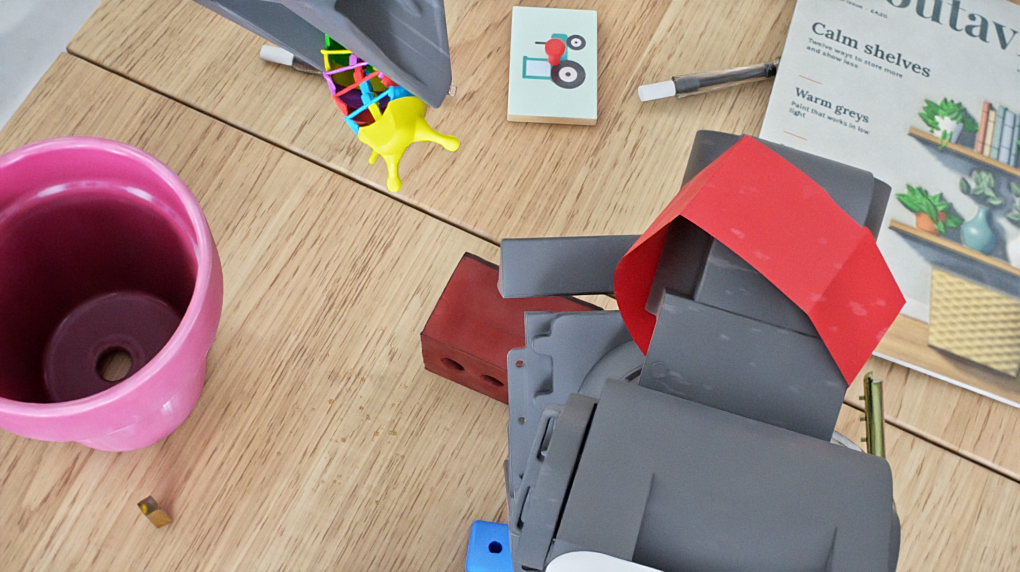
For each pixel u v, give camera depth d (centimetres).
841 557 23.5
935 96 72.3
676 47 74.2
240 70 72.1
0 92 105.2
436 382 64.2
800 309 29.7
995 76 73.5
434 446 62.7
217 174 69.0
